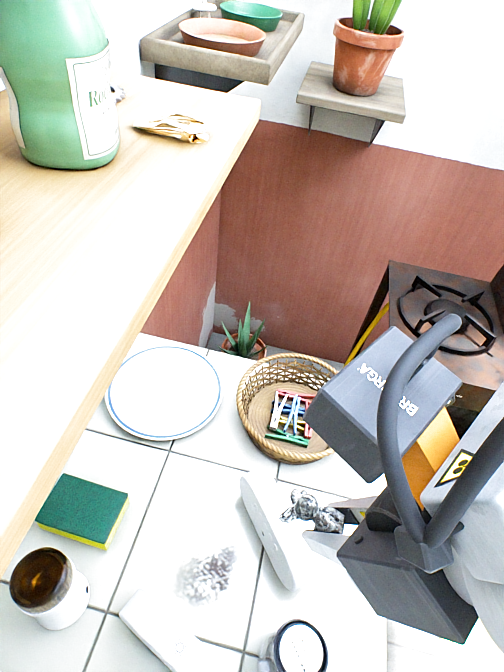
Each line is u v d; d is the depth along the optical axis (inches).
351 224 55.31
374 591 9.17
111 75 17.60
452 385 8.31
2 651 19.12
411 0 38.31
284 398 28.85
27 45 9.79
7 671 18.68
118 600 20.90
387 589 8.71
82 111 11.09
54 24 9.68
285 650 16.45
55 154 11.65
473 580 6.51
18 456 6.40
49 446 6.59
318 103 36.30
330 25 40.89
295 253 60.42
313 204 54.48
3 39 9.76
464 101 42.92
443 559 5.92
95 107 11.28
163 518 23.73
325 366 29.34
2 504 5.92
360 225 55.13
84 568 21.66
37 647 19.35
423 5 38.37
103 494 23.04
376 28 34.17
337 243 57.77
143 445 26.57
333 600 21.93
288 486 25.77
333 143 48.59
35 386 7.25
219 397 28.72
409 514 5.86
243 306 70.08
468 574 6.59
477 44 39.50
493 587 6.23
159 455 26.20
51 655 19.21
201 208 12.11
